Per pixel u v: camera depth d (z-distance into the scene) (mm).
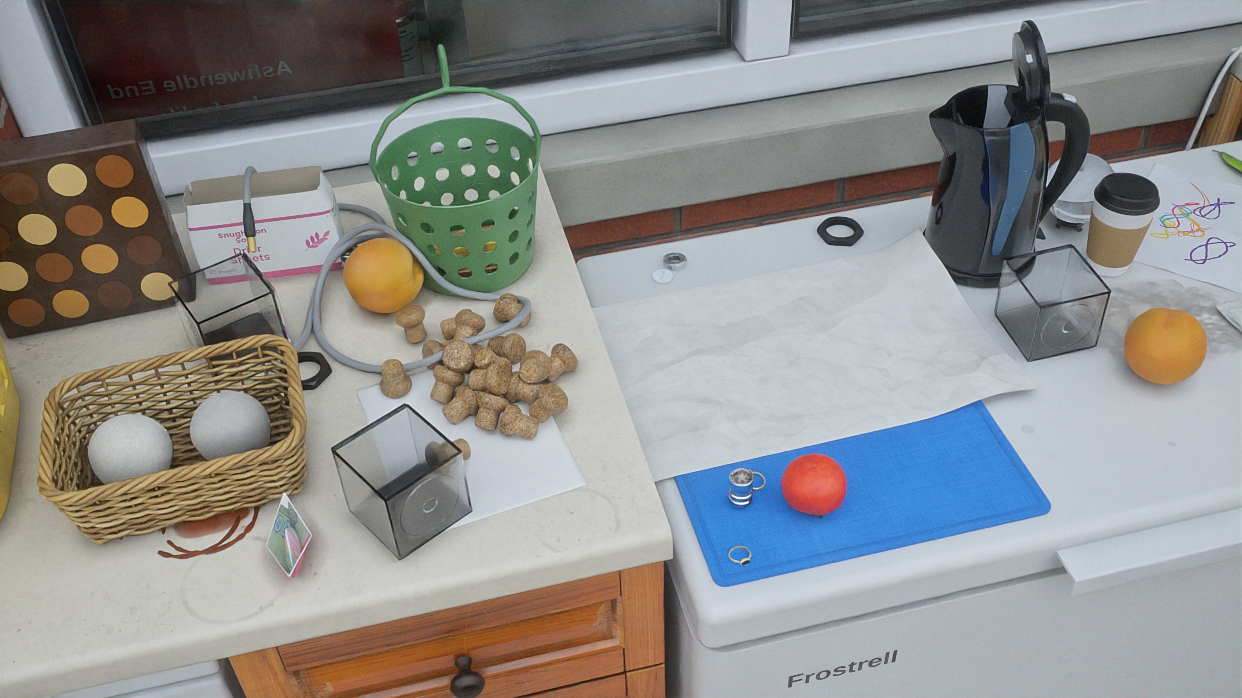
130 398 1140
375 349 1180
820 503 1042
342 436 1093
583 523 1007
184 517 1009
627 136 1475
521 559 982
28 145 1110
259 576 978
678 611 1115
